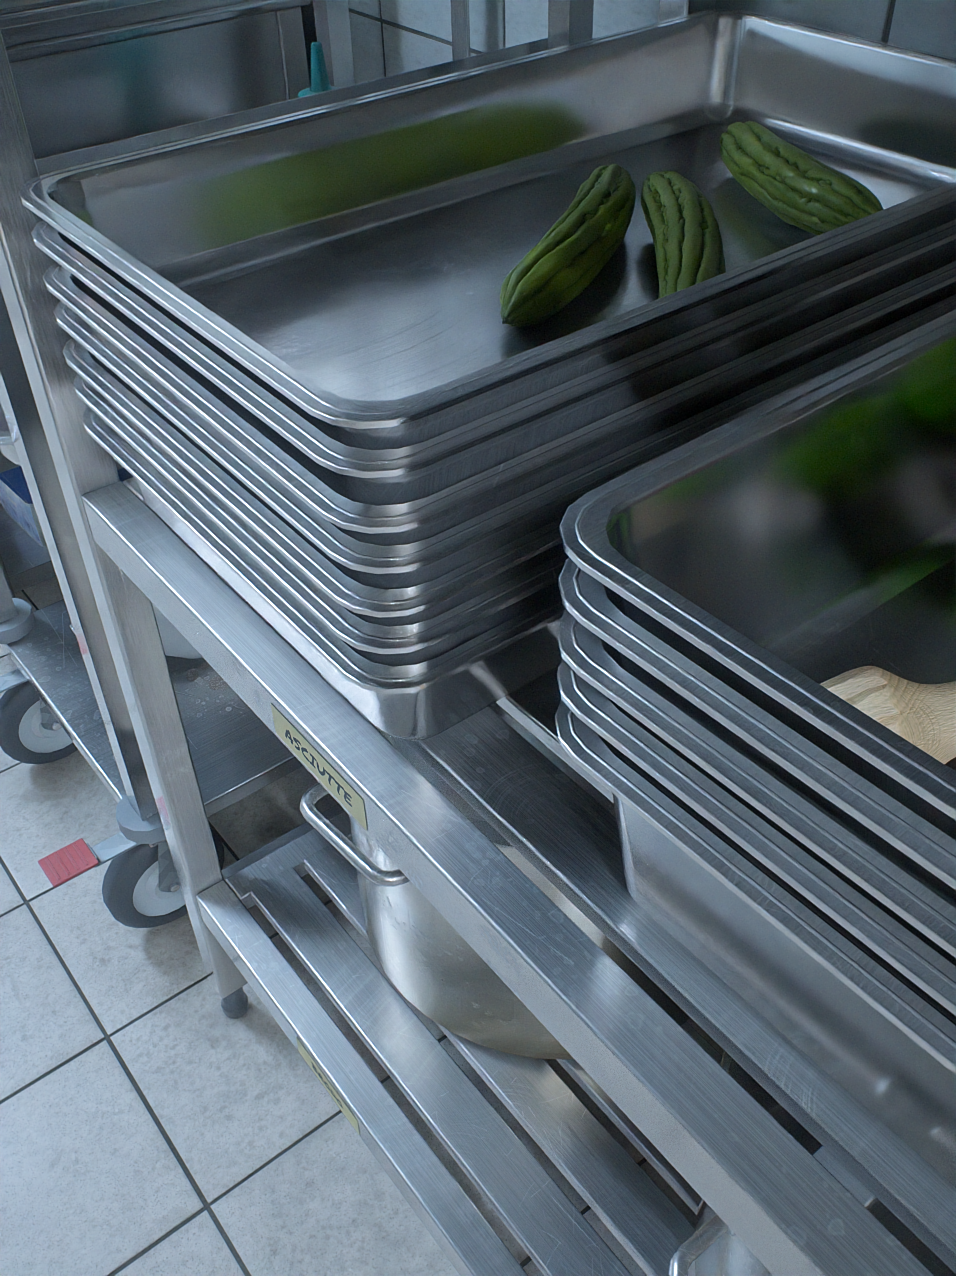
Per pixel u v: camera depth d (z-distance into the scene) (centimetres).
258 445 49.2
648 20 93.5
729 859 38.3
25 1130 105.5
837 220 65.1
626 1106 45.3
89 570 79.5
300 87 131.1
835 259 55.7
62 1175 102.3
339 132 69.4
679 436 52.8
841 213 65.0
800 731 34.3
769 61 81.9
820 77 79.2
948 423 49.7
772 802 34.5
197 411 51.9
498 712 78.6
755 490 43.0
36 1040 112.2
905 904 31.6
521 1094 85.5
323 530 47.8
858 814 31.3
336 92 85.6
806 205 66.7
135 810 107.4
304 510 49.0
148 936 120.8
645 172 78.0
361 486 46.2
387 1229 98.1
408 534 47.4
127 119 121.6
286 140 67.6
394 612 47.4
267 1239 97.8
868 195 64.7
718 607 44.7
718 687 35.1
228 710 120.5
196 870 98.4
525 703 58.6
